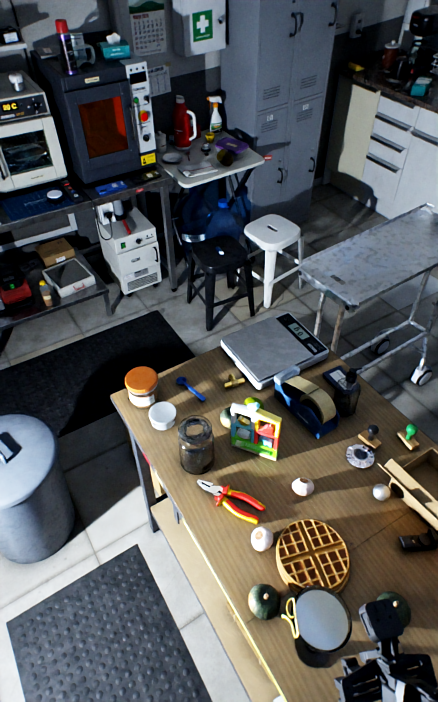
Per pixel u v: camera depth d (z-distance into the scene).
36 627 2.063
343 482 1.454
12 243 3.334
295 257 3.746
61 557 2.245
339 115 4.027
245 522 1.376
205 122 3.542
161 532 2.306
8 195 2.779
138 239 3.178
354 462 1.492
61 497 2.108
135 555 2.236
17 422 2.042
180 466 1.498
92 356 3.077
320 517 1.383
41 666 1.975
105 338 3.184
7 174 2.679
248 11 2.948
